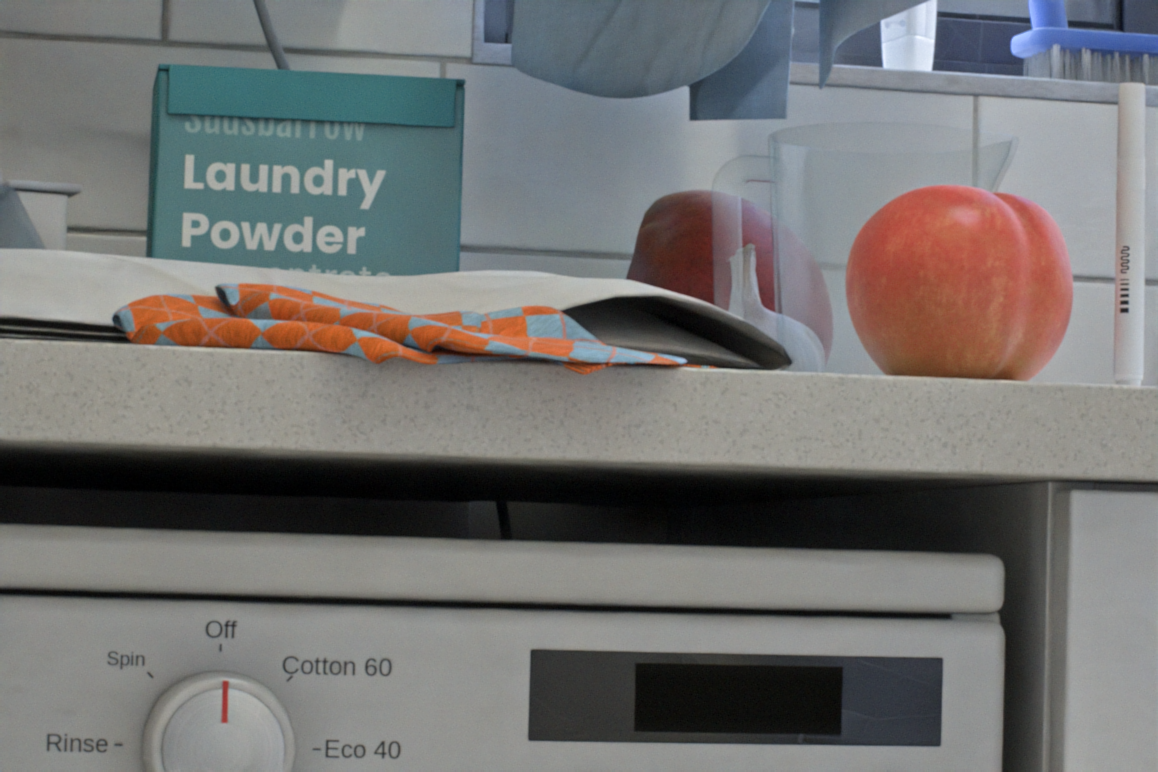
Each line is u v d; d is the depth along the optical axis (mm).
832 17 1417
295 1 1749
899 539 1353
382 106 1581
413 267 1580
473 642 1122
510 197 1766
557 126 1775
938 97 1823
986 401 1131
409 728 1115
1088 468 1137
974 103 1829
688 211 1610
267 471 1314
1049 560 1174
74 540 1098
